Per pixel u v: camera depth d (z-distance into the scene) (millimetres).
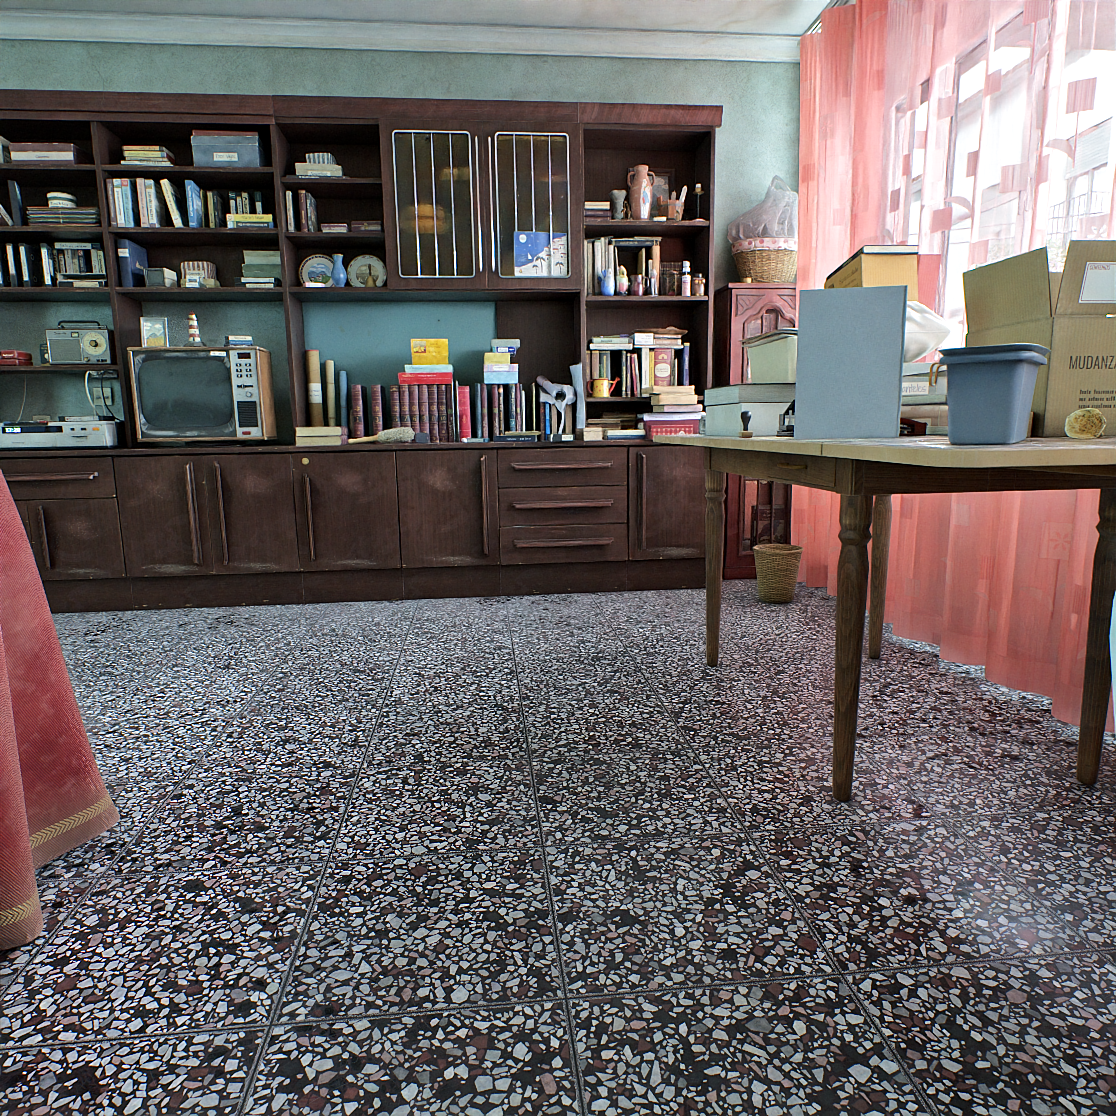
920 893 1304
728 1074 948
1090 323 1442
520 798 1662
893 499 2816
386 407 3854
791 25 3586
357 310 3761
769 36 3664
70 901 1323
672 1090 927
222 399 3381
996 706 2145
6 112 3216
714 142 3533
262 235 3456
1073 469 1297
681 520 3643
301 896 1326
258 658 2721
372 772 1800
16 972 1150
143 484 3370
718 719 2086
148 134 3447
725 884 1339
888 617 2894
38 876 1400
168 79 3512
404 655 2726
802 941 1189
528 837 1503
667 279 3702
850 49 3152
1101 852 1417
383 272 3662
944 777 1725
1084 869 1365
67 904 1315
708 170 3583
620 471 3573
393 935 1219
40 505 3341
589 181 3752
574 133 3449
